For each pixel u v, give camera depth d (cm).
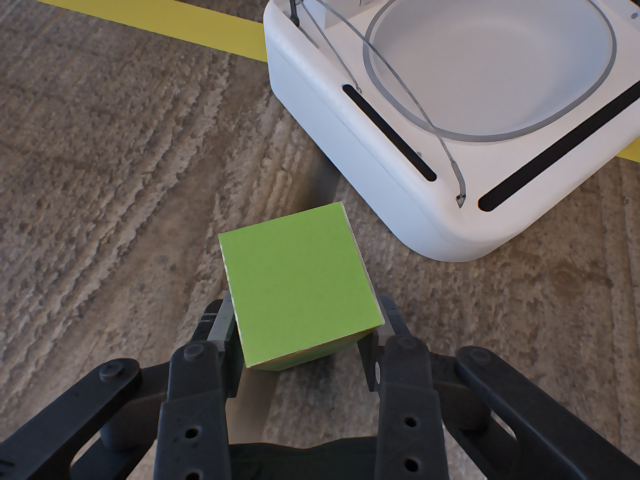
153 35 26.6
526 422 7.2
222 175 22.5
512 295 20.8
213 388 8.0
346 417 17.8
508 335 19.9
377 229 21.8
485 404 8.9
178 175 22.3
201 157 22.9
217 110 24.4
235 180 22.5
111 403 7.7
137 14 27.2
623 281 21.6
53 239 20.3
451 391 9.0
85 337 18.4
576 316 20.6
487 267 21.4
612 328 20.5
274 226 9.6
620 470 6.3
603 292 21.3
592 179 24.3
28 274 19.4
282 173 22.9
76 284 19.4
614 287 21.4
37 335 18.3
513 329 20.1
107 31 26.4
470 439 9.0
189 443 6.1
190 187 22.1
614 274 21.8
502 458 8.5
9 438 6.7
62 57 25.2
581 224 22.9
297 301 8.9
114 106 23.9
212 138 23.5
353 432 17.6
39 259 19.8
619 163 25.0
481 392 8.3
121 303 19.2
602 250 22.3
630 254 22.4
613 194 24.0
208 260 20.4
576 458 6.5
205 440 6.2
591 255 22.2
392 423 6.6
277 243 9.5
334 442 6.9
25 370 17.7
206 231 21.0
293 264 9.3
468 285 20.9
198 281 19.9
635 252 22.4
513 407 7.6
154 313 19.1
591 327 20.4
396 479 5.5
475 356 9.0
